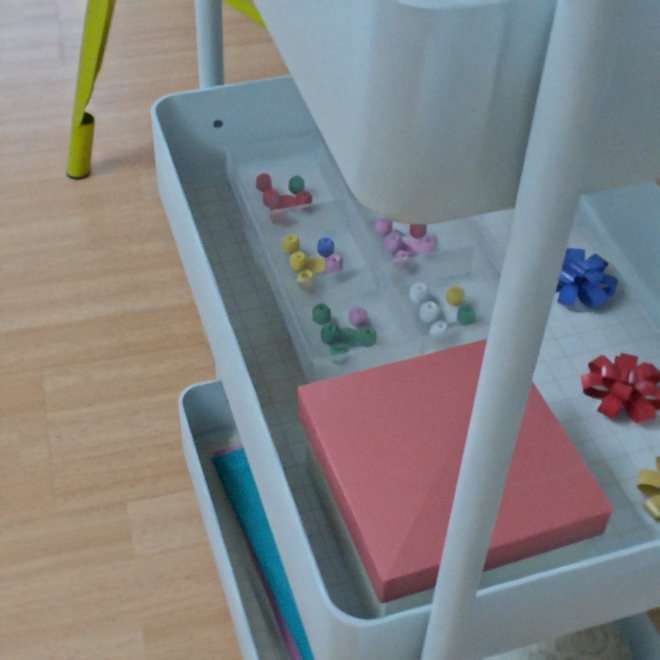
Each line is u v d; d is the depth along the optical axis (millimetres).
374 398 592
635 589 562
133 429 1167
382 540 532
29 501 1102
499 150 313
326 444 570
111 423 1171
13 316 1272
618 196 763
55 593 1034
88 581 1043
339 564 603
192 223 680
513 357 355
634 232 753
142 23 1695
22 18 1695
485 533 431
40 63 1615
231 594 881
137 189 1430
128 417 1177
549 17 285
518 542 537
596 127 293
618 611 575
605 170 333
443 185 316
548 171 302
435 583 537
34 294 1297
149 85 1586
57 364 1225
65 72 1602
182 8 1727
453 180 316
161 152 744
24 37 1660
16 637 1003
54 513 1093
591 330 727
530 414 588
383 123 303
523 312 340
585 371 702
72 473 1126
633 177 339
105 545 1070
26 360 1227
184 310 1286
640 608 581
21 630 1008
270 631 913
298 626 892
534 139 300
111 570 1052
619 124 321
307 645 880
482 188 322
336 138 335
